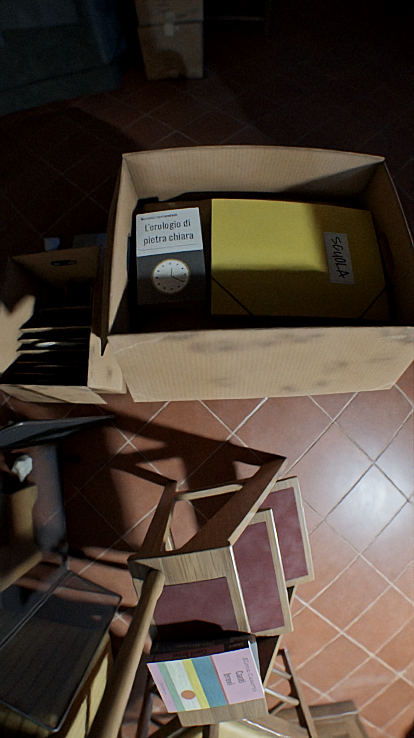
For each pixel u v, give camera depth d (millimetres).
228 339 393
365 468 998
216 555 429
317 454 1016
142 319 527
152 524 616
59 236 1198
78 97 1368
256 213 509
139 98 1333
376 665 845
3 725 369
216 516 599
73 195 1232
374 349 409
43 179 1263
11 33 894
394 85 1317
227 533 498
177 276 486
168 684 349
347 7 1521
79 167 1261
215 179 515
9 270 802
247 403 1056
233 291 487
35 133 1334
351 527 965
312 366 442
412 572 913
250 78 1334
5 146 1334
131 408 1070
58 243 1166
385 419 1022
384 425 1019
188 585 421
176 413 1061
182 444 1043
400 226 420
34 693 479
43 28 908
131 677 210
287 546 786
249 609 583
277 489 816
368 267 485
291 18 1477
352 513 974
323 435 1025
